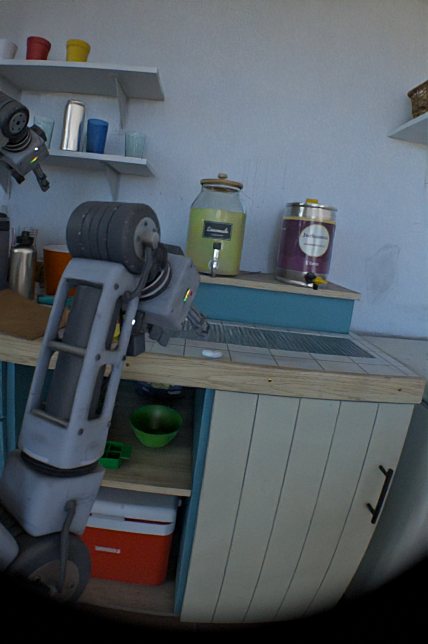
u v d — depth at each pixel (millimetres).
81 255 301
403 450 789
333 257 1215
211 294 966
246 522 692
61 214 1191
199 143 1172
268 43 1140
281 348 785
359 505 692
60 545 217
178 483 731
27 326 699
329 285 1061
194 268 402
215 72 1149
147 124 1164
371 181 1190
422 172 1188
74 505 239
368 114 1166
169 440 847
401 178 1189
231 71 1149
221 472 678
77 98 1152
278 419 667
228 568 705
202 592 714
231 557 702
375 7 1126
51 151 957
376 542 793
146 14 1125
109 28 1129
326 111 1165
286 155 1179
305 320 976
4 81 1037
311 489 685
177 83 1151
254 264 1214
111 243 282
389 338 1133
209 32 1134
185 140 1171
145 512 802
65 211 1190
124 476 731
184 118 1163
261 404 664
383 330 1243
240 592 715
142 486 712
